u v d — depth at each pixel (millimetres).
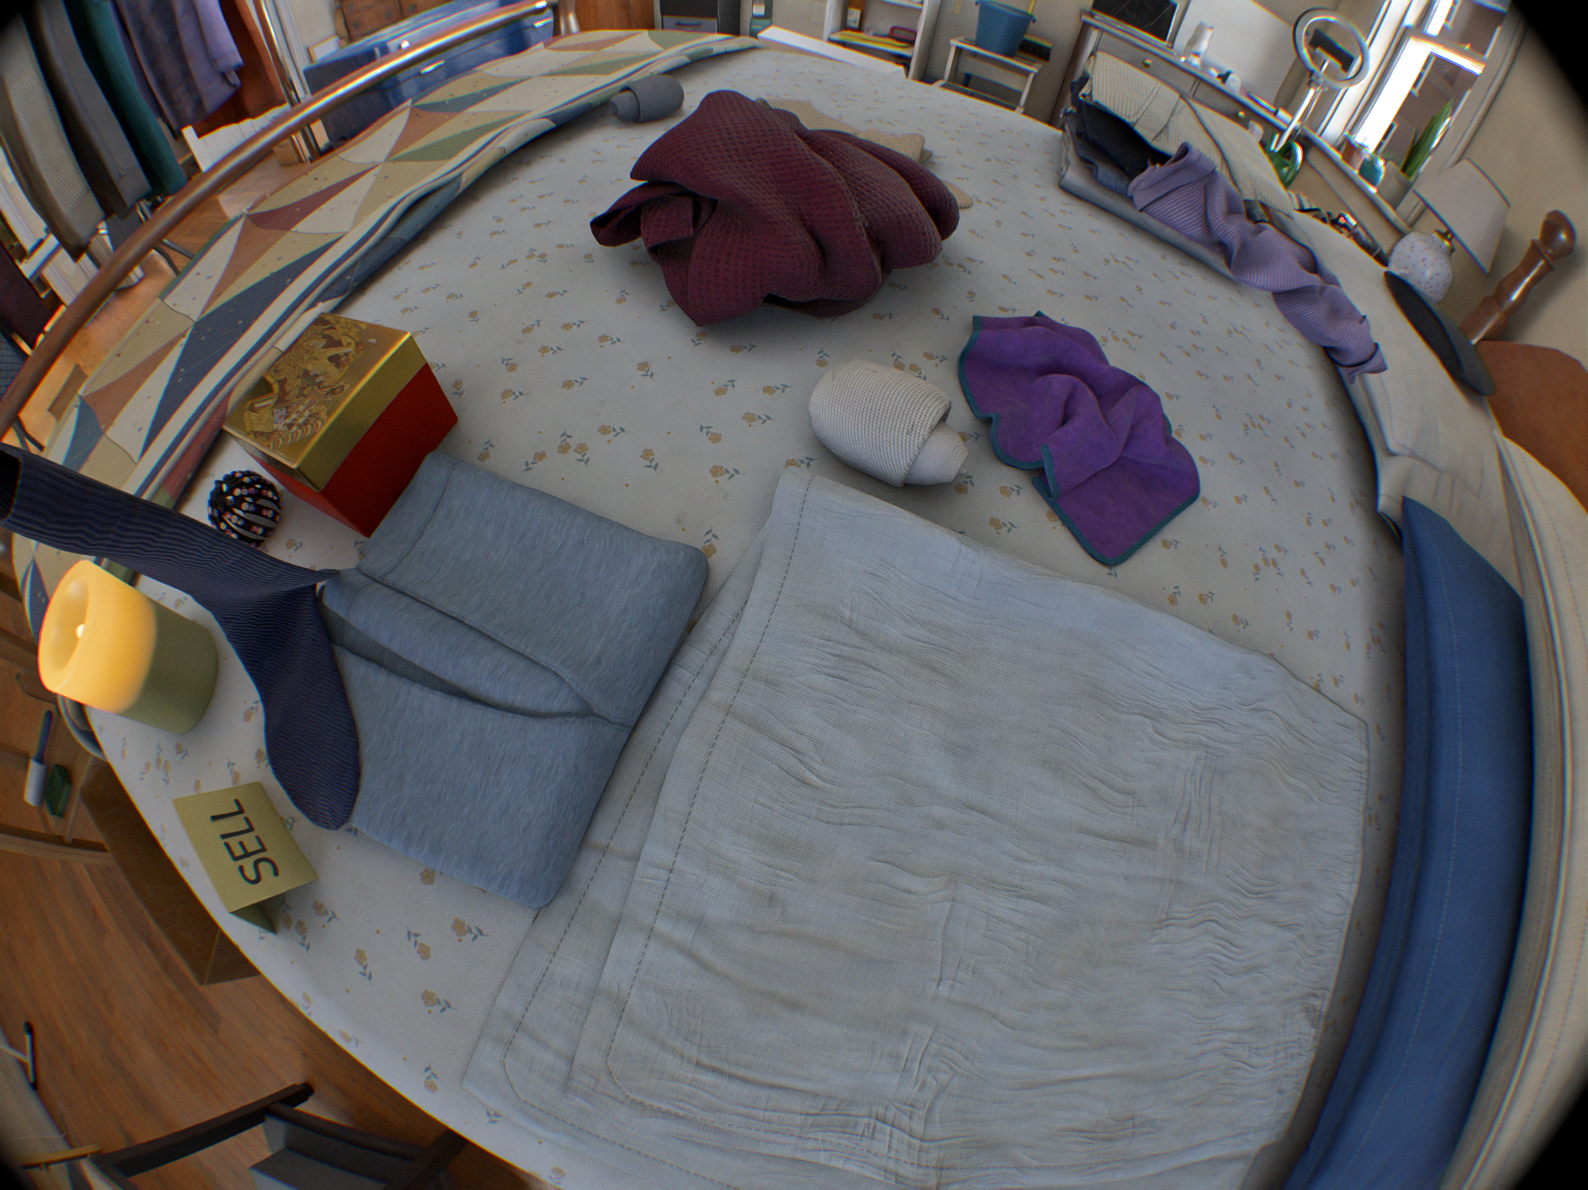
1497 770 146
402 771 218
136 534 98
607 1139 173
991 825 241
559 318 360
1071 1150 169
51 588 225
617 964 207
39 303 238
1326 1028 181
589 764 224
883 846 236
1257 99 952
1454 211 307
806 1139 177
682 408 329
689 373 342
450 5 682
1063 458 307
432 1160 418
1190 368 394
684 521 297
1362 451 392
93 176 257
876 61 1092
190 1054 466
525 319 359
